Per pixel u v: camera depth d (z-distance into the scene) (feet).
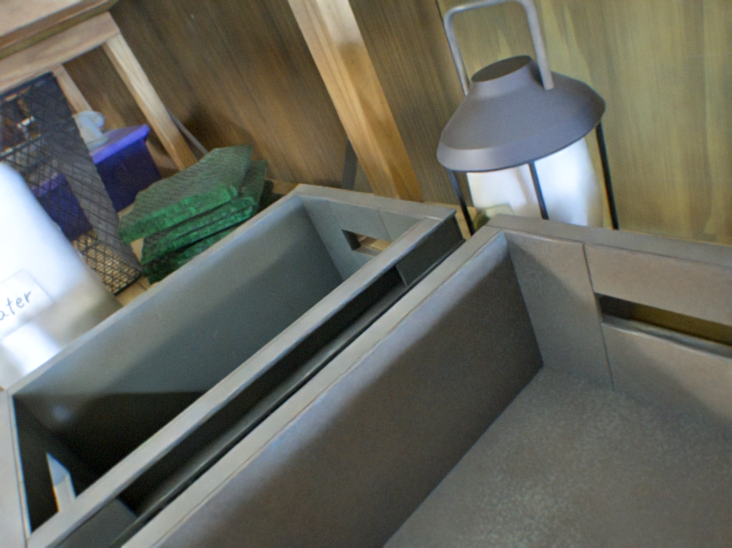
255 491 0.755
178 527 0.695
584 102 0.961
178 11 3.270
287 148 3.334
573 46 1.526
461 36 1.801
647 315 1.195
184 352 1.458
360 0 2.048
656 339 0.850
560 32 1.528
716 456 0.842
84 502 0.810
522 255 0.965
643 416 0.949
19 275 1.678
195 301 1.445
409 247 1.054
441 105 2.081
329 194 1.454
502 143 0.957
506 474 0.965
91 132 4.257
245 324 1.549
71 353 1.288
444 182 2.371
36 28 1.351
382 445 0.891
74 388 1.309
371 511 0.908
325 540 0.857
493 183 1.051
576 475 0.911
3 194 1.619
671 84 1.388
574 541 0.825
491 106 0.984
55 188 3.801
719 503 0.785
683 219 1.607
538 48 0.923
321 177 3.235
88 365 1.317
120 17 4.076
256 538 0.773
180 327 1.436
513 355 1.062
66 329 1.797
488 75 1.013
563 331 1.015
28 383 1.246
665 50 1.347
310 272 1.641
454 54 1.071
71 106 7.895
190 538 0.707
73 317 1.807
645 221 1.714
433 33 1.882
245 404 0.961
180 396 1.478
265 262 1.544
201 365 1.495
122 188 4.130
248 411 0.957
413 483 0.959
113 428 1.387
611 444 0.931
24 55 3.244
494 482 0.962
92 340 1.310
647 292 0.800
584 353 1.008
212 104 3.791
